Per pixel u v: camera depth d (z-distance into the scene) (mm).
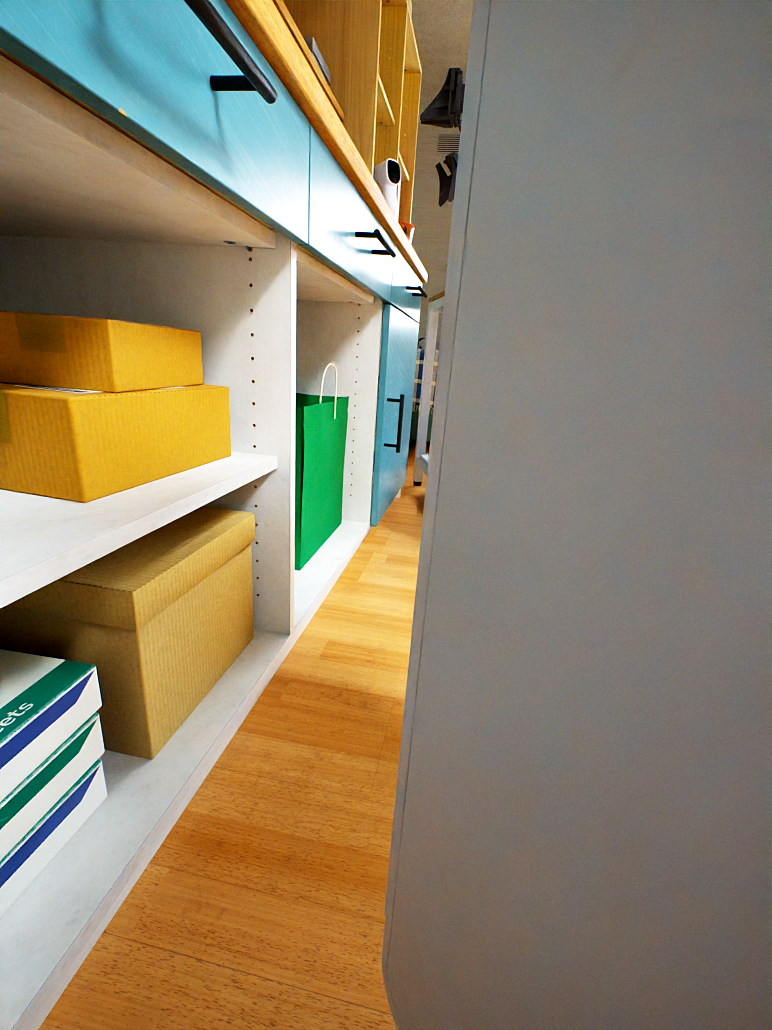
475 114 200
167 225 521
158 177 376
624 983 180
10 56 255
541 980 221
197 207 442
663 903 162
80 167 361
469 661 244
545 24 166
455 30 2822
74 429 408
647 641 157
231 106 394
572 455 175
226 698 623
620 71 145
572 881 197
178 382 558
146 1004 393
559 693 193
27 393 407
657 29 135
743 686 133
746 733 134
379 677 817
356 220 783
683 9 129
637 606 159
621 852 175
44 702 394
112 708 508
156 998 397
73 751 424
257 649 729
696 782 148
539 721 204
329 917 464
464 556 238
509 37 181
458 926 280
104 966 414
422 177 4003
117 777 499
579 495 175
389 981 381
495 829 239
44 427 413
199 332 594
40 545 339
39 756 390
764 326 121
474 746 248
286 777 612
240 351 644
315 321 1178
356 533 1237
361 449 1258
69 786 426
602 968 188
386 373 1201
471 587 236
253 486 703
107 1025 379
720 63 123
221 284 621
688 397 138
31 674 425
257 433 676
